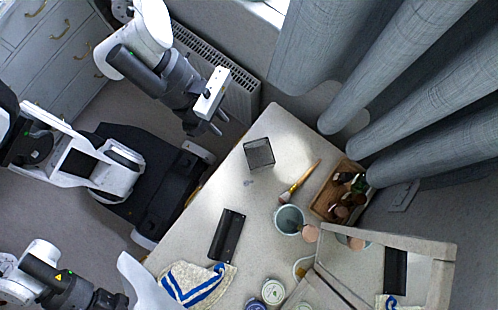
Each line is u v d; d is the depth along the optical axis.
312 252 0.793
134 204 1.388
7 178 1.566
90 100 1.550
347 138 1.044
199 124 0.542
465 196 0.448
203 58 1.065
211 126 0.584
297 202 0.817
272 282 0.732
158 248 0.789
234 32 0.932
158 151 1.437
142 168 1.088
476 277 0.317
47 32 1.056
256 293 0.772
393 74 0.342
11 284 0.426
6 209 1.533
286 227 0.798
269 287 0.730
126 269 0.772
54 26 1.067
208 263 0.784
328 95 0.875
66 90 1.348
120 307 0.547
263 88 1.180
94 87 1.515
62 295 0.479
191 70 0.484
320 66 0.504
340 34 0.397
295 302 0.678
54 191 1.559
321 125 0.605
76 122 1.634
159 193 1.378
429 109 0.326
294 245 0.796
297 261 0.783
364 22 0.437
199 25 1.065
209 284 0.731
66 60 1.235
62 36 1.133
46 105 1.293
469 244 0.367
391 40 0.290
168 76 0.445
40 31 1.024
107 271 1.488
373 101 0.603
